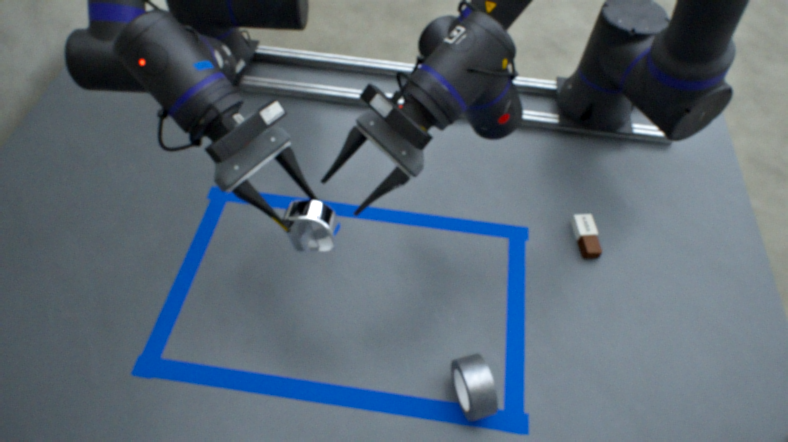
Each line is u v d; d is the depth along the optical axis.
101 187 1.261
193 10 1.280
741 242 1.242
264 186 1.282
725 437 0.986
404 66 1.514
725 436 0.987
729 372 1.059
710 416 1.007
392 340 1.070
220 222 1.217
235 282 1.131
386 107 0.761
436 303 1.121
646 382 1.040
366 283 1.141
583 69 1.321
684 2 0.949
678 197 1.312
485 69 0.784
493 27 0.772
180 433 0.953
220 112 0.714
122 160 1.311
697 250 1.224
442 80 0.775
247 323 1.078
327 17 3.052
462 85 0.781
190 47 0.738
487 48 0.774
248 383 1.009
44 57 1.525
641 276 1.178
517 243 1.215
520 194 1.298
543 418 0.993
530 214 1.264
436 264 1.175
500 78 0.820
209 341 1.054
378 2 3.156
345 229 1.219
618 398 1.020
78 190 1.253
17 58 1.428
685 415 1.007
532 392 1.020
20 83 1.449
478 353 1.061
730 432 0.992
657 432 0.987
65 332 1.053
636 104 1.208
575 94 1.369
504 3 0.893
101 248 1.166
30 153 1.312
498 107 0.868
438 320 1.099
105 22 0.824
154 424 0.960
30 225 1.192
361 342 1.065
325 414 0.982
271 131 0.796
